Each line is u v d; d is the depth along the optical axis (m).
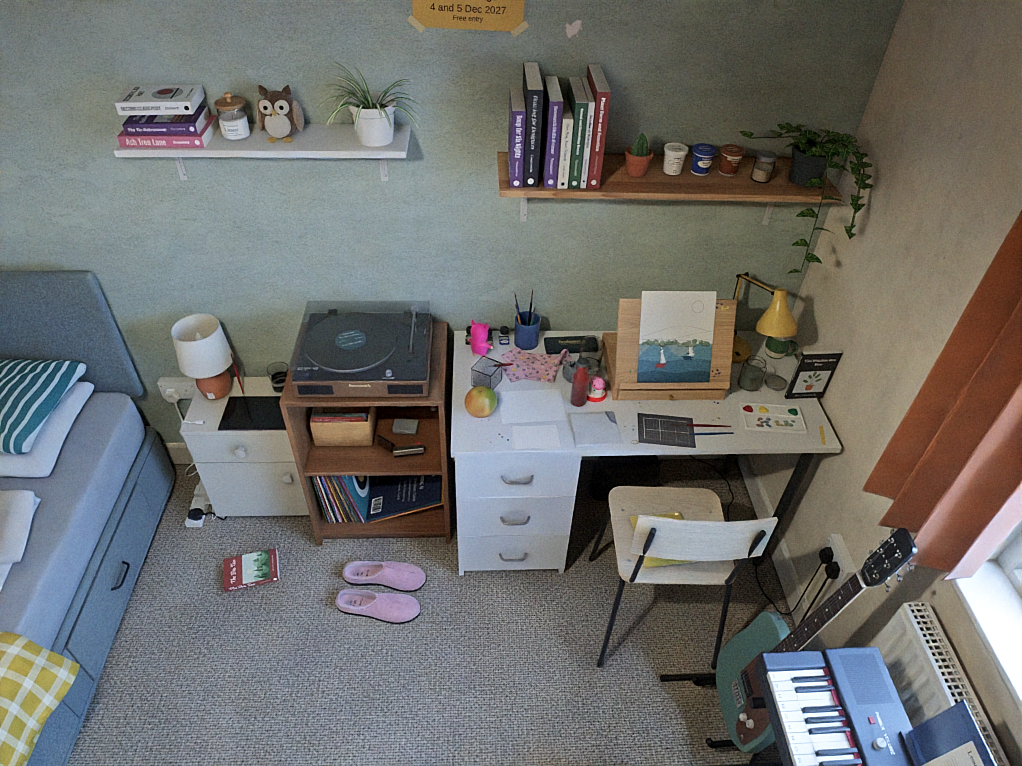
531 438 2.207
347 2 1.854
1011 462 1.423
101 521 2.311
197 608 2.536
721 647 2.504
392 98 1.956
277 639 2.463
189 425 2.466
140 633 2.455
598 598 2.632
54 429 2.309
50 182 2.150
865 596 2.134
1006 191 1.545
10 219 2.226
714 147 2.062
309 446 2.556
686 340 2.264
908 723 1.534
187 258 2.360
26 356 2.447
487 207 2.287
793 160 2.045
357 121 1.815
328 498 2.652
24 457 2.198
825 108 2.110
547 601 2.615
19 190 2.161
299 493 2.702
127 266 2.369
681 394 2.330
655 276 2.502
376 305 2.531
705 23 1.931
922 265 1.853
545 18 1.905
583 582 2.680
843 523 2.268
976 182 1.641
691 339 2.264
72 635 2.122
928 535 1.614
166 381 2.696
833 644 2.327
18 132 2.038
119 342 2.444
